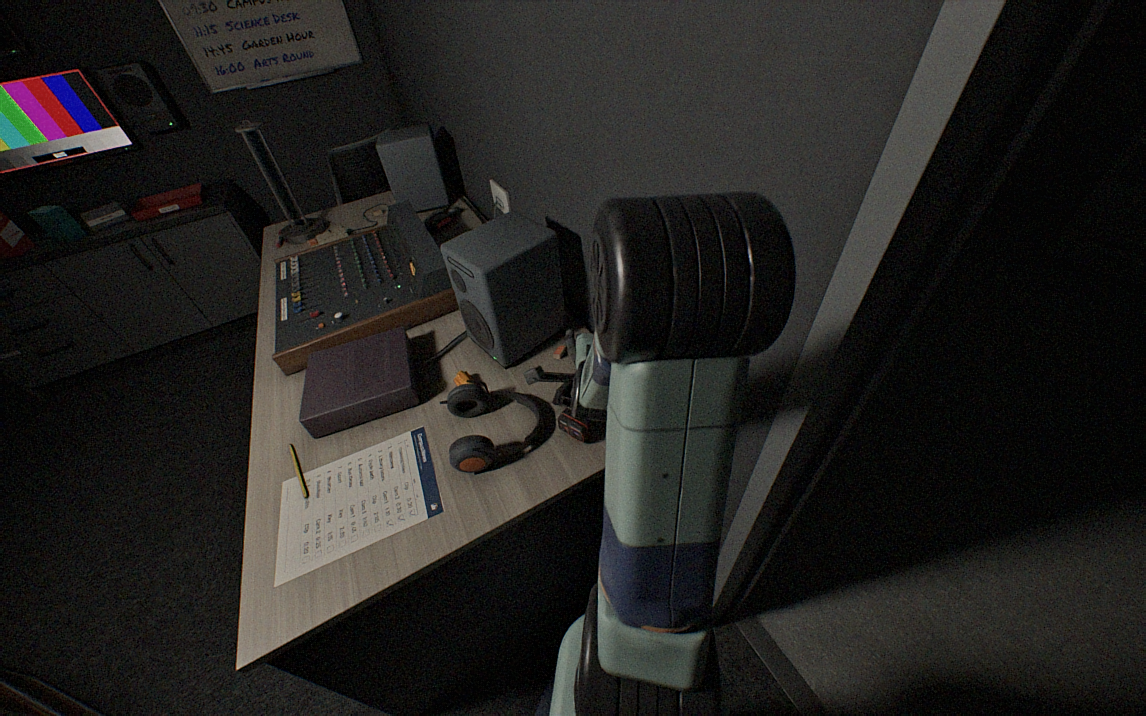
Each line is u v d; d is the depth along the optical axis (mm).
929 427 1592
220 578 1471
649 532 289
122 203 2195
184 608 1411
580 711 364
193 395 2181
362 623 732
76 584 1513
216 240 2216
